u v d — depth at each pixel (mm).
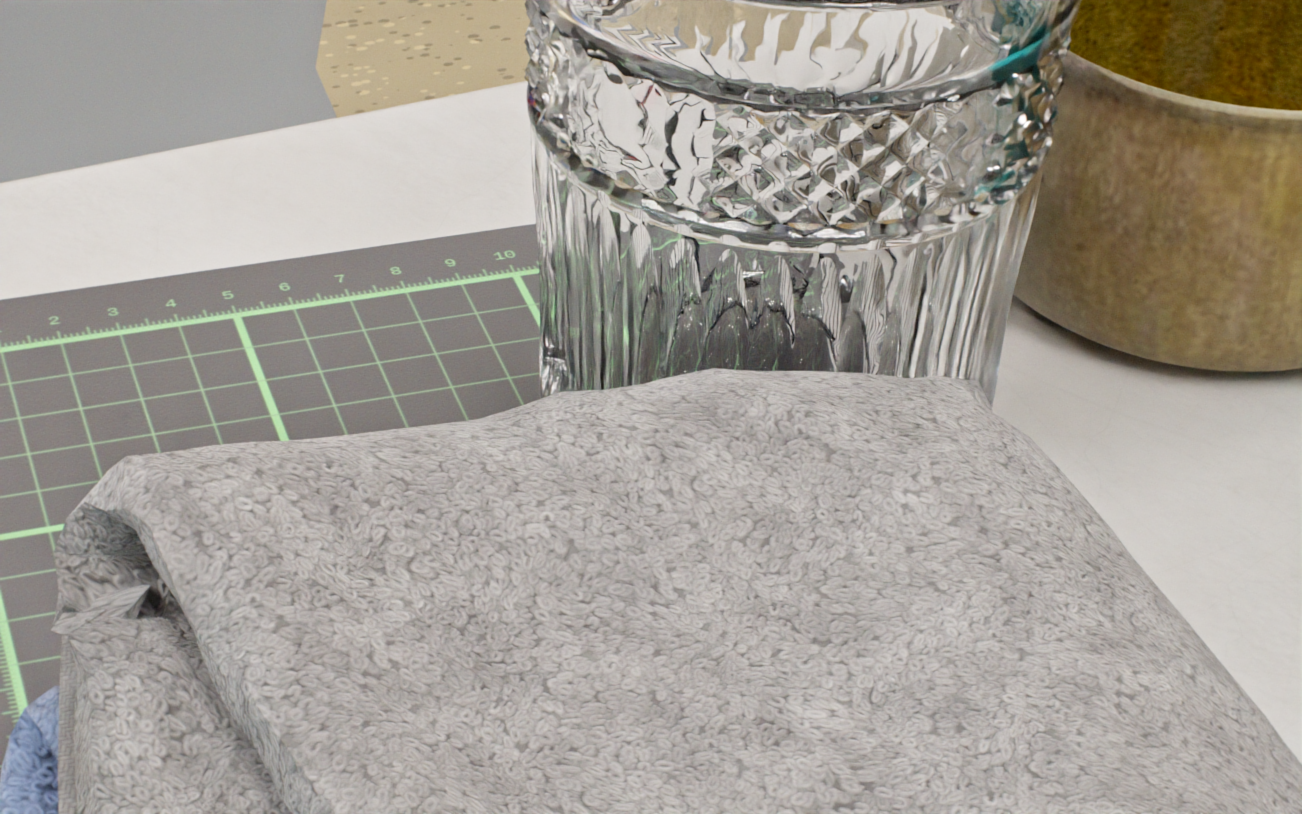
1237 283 464
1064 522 360
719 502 350
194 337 480
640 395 364
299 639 317
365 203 522
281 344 480
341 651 318
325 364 475
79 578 333
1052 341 495
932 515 353
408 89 2036
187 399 466
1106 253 469
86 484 446
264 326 484
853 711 324
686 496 350
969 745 319
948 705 325
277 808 315
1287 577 445
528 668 326
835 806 311
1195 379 488
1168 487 462
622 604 336
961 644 334
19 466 449
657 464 353
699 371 374
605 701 323
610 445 354
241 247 508
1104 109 462
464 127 546
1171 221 460
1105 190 464
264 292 492
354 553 330
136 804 312
